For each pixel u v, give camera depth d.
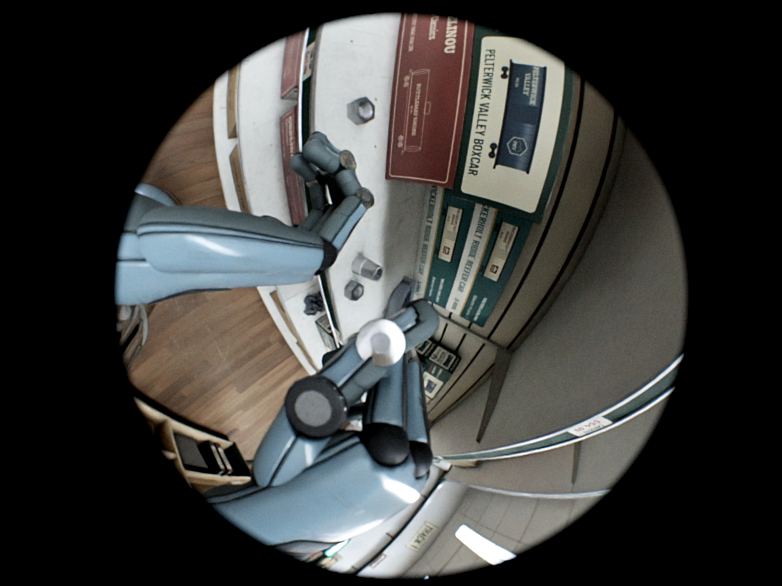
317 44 0.054
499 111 0.109
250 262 0.051
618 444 0.137
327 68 0.082
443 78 0.111
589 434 0.090
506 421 0.265
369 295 0.346
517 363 0.404
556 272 0.326
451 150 0.163
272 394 1.285
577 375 0.152
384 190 0.247
